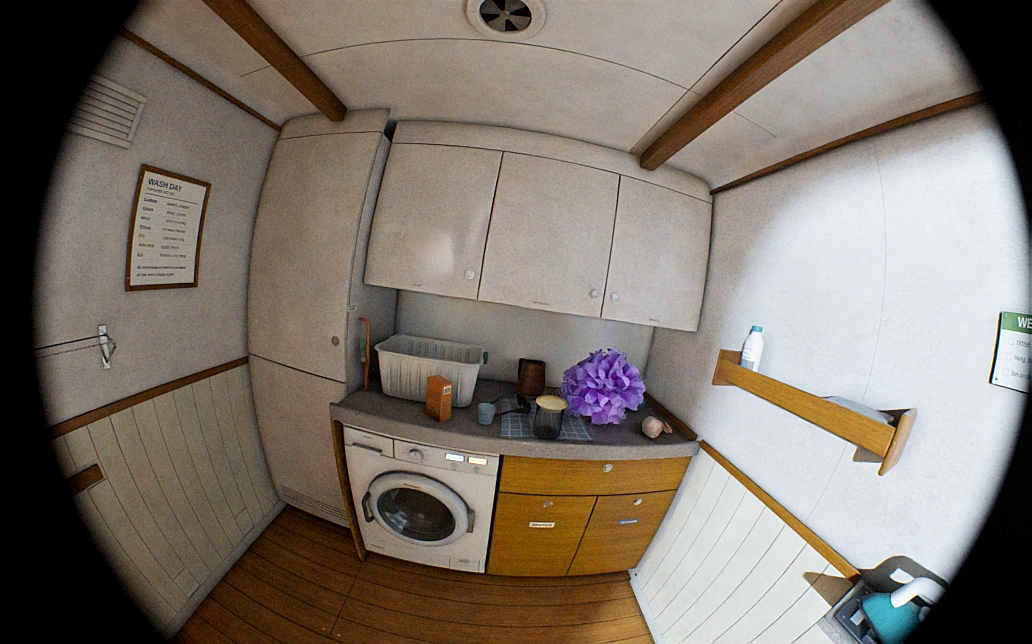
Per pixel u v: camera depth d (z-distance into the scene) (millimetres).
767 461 574
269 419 868
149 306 342
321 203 817
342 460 815
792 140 538
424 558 899
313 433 891
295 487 905
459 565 915
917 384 205
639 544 955
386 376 979
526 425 987
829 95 311
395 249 955
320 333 861
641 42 427
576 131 911
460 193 956
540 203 982
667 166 1008
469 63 584
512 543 897
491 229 977
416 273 970
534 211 983
